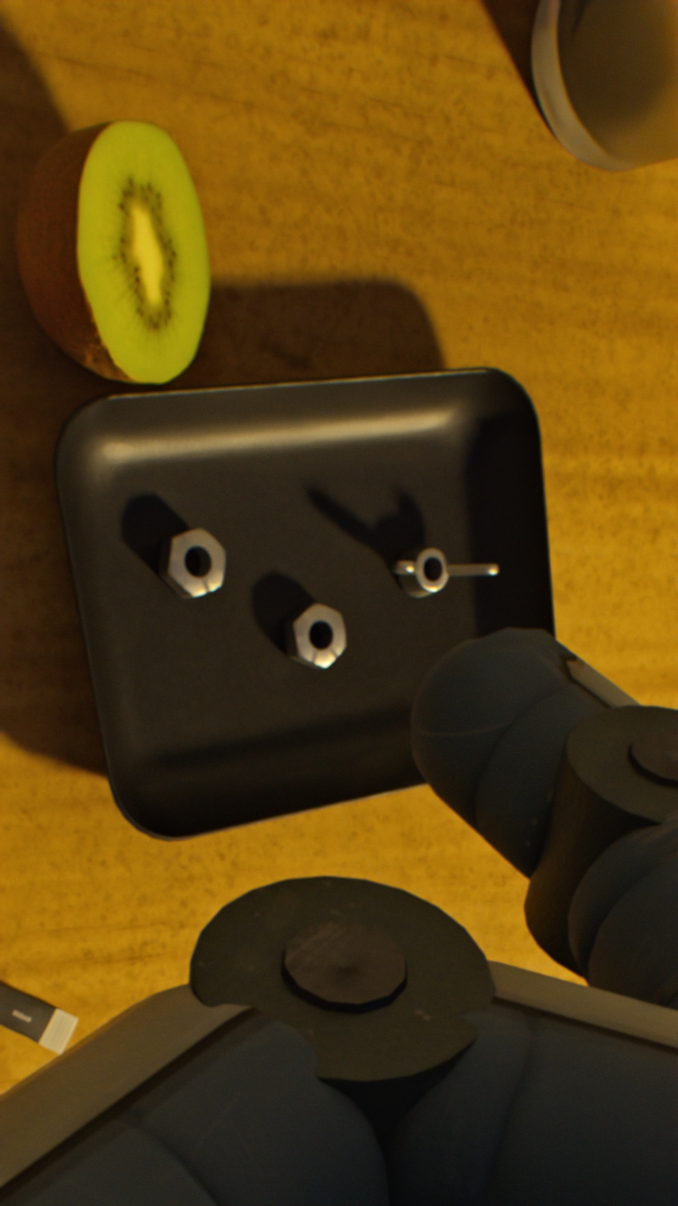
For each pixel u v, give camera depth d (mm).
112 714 412
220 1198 60
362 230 424
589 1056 66
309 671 445
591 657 502
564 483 480
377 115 419
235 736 437
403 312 437
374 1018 67
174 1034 64
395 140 423
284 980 68
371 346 434
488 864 499
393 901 73
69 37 373
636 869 96
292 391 405
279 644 438
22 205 353
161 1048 64
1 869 413
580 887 100
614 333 477
